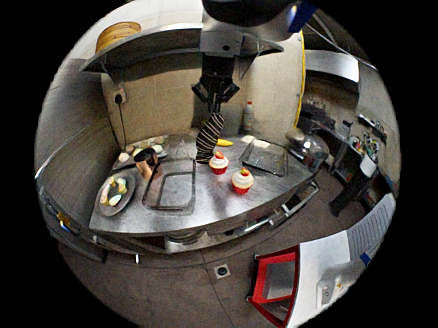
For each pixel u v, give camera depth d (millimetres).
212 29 83
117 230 168
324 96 1405
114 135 498
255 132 690
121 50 136
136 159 320
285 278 283
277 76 603
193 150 502
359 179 423
